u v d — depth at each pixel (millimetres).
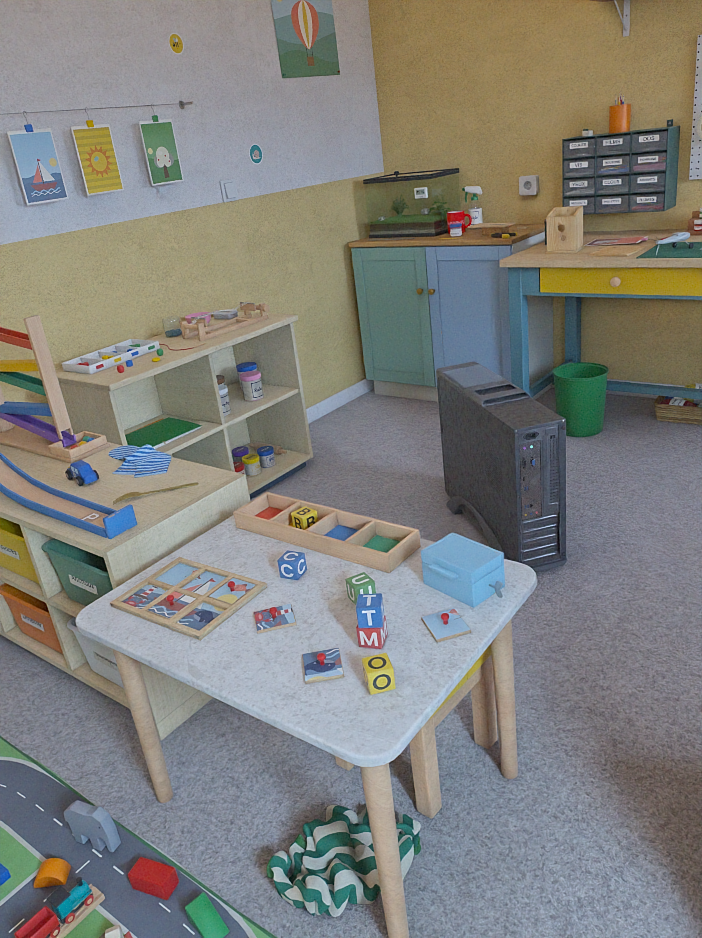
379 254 3485
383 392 3864
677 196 3009
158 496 1769
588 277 2714
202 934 1280
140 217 2698
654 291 2593
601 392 3004
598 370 3102
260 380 2901
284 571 1422
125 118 2587
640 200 2956
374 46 3546
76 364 2487
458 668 1136
